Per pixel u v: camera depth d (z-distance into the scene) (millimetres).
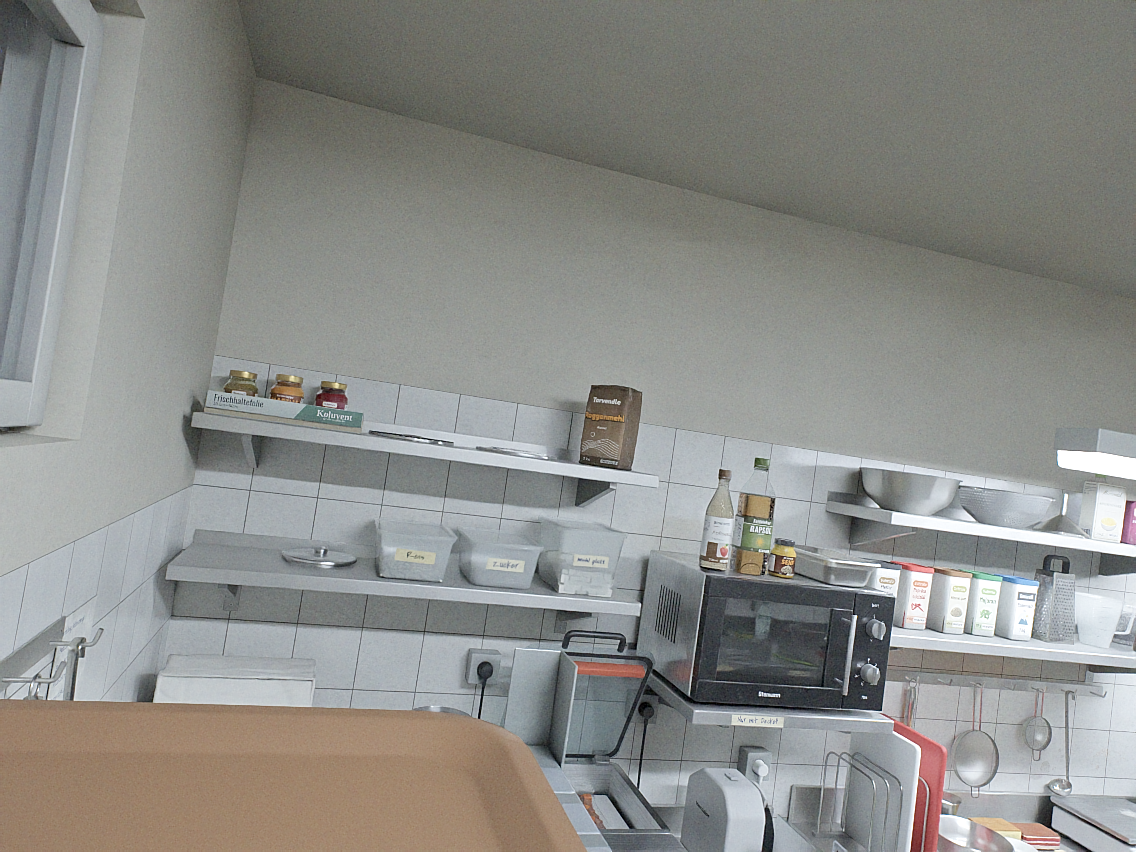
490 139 1983
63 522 946
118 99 965
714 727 2183
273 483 1845
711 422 2170
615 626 2095
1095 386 2558
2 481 754
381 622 1920
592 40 1442
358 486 1900
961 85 1423
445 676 1966
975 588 2197
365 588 1636
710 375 2167
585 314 2061
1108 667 2495
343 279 1884
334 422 1665
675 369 2137
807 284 2251
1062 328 2517
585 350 2062
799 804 2230
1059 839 2324
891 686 2349
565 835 351
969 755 2431
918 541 2371
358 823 366
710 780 1926
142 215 1074
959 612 2158
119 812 350
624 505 2099
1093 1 1155
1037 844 2303
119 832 334
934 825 2003
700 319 2156
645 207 2106
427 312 1942
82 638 965
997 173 1771
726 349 2180
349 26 1526
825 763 2169
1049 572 2300
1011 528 2173
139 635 1483
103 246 962
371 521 1910
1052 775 2523
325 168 1870
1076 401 2537
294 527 1859
